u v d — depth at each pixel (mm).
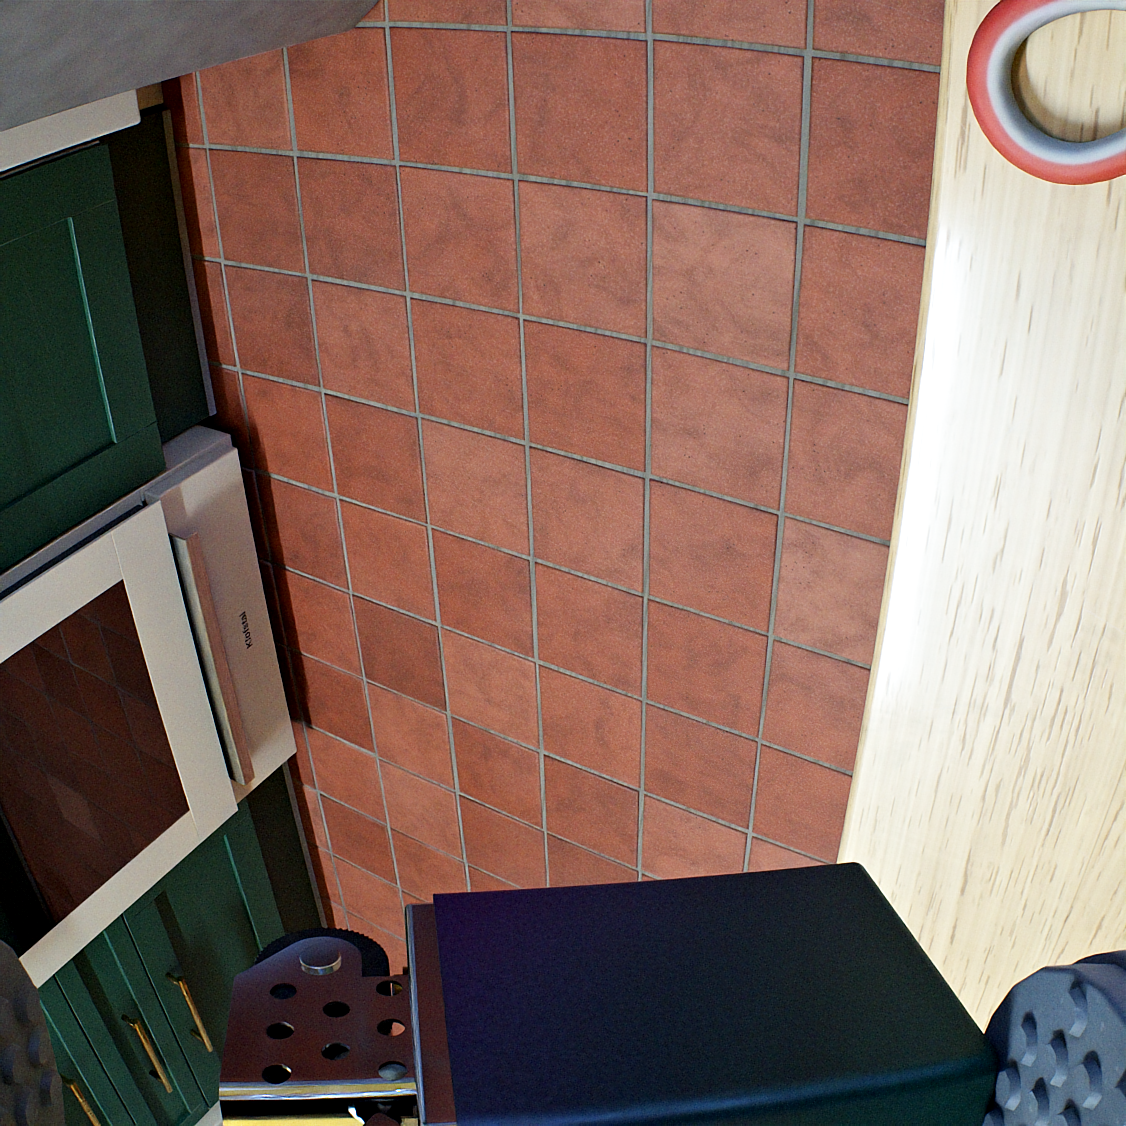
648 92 1053
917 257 994
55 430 1325
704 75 1013
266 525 1695
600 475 1314
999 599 263
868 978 82
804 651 1282
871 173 978
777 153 1015
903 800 308
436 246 1276
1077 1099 61
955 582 267
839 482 1154
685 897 93
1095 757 268
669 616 1364
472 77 1141
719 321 1137
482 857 1820
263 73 1279
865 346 1066
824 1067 72
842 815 1370
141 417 1430
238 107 1326
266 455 1616
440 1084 72
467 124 1174
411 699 1715
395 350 1386
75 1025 1590
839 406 1112
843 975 82
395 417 1442
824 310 1070
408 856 1938
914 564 271
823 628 1253
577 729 1548
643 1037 76
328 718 1859
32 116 870
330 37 1205
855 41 922
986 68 196
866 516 1156
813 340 1092
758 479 1205
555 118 1116
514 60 1105
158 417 1538
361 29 1179
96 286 1306
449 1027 77
